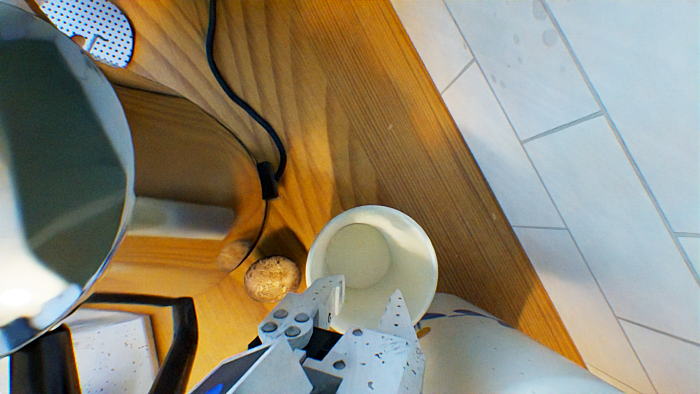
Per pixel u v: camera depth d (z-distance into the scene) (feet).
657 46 0.464
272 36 1.058
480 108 0.920
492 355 0.571
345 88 1.065
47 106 0.306
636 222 0.632
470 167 1.080
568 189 0.757
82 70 0.329
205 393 0.294
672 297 0.638
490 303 1.049
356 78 1.071
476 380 0.521
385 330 0.488
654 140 0.529
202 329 0.969
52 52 0.324
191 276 0.539
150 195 0.380
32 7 0.460
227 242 0.602
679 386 0.732
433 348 0.674
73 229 0.307
